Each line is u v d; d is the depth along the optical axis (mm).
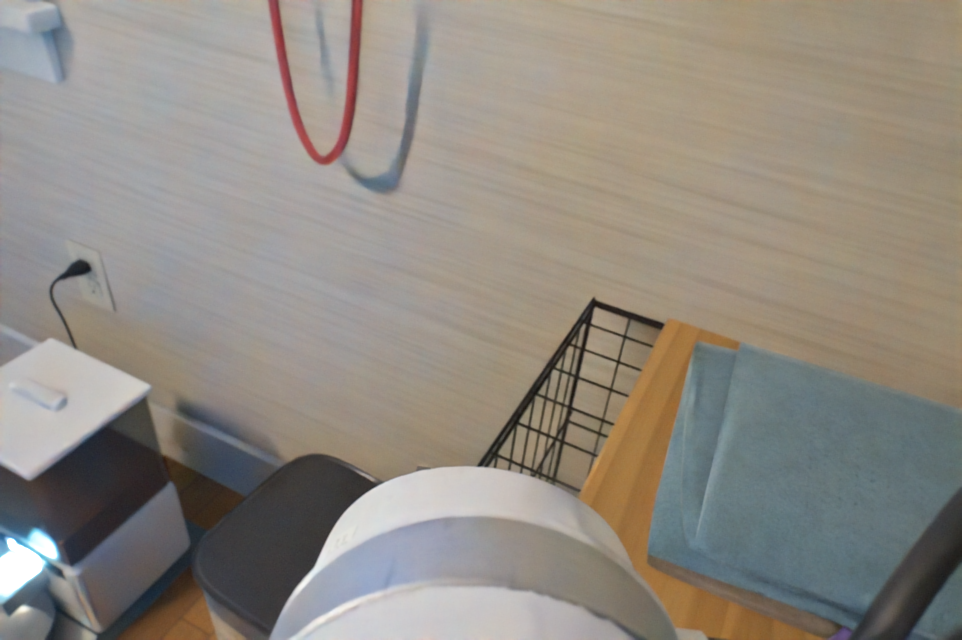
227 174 864
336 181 791
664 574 428
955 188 524
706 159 595
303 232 857
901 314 589
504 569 104
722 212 612
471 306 797
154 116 868
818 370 536
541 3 589
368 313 880
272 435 1128
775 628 406
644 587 123
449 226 753
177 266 1007
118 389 926
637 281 685
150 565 1063
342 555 120
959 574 401
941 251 550
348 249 838
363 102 720
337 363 959
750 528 414
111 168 959
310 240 859
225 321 1024
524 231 714
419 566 106
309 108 755
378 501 160
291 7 700
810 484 447
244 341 1029
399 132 719
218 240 937
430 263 792
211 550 821
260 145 814
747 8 524
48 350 973
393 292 841
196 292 1019
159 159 906
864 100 521
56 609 1053
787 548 407
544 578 104
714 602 415
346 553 120
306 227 850
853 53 509
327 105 742
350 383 969
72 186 1021
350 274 858
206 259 969
